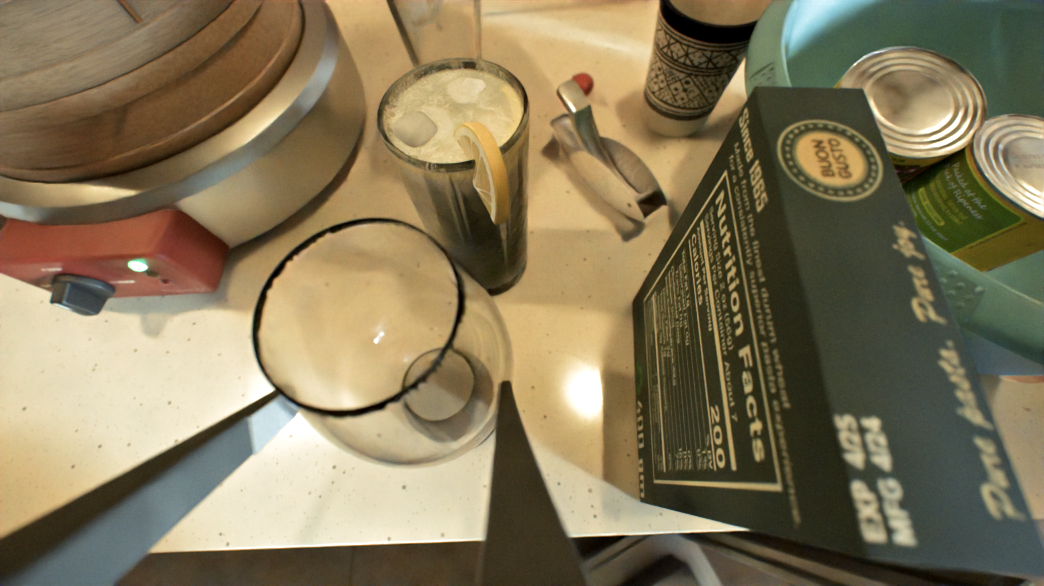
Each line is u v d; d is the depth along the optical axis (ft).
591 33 1.463
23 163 0.818
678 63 1.015
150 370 0.988
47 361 1.008
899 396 0.305
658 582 2.446
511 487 0.290
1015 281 0.983
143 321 1.045
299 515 0.841
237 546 0.822
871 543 0.267
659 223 1.109
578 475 0.852
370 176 1.220
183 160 0.879
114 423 0.937
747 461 0.418
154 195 0.872
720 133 1.238
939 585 0.948
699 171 1.179
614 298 1.020
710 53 0.958
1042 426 0.857
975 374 0.310
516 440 0.353
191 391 0.962
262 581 3.217
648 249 1.076
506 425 0.380
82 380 0.984
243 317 1.038
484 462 0.870
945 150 0.747
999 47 0.994
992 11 0.958
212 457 0.369
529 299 1.028
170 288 0.983
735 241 0.474
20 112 0.713
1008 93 1.033
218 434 0.380
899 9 0.985
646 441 0.803
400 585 3.169
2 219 1.206
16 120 0.723
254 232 1.062
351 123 1.168
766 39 0.768
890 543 0.266
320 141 1.060
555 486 0.845
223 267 1.034
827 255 0.357
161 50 0.751
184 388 0.965
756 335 0.415
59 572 0.247
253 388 0.959
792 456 0.346
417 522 0.827
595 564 2.801
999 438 0.290
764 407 0.393
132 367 0.993
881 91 0.790
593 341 0.975
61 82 0.698
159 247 0.861
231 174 0.915
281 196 1.041
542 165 1.212
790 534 0.342
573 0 1.550
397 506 0.841
